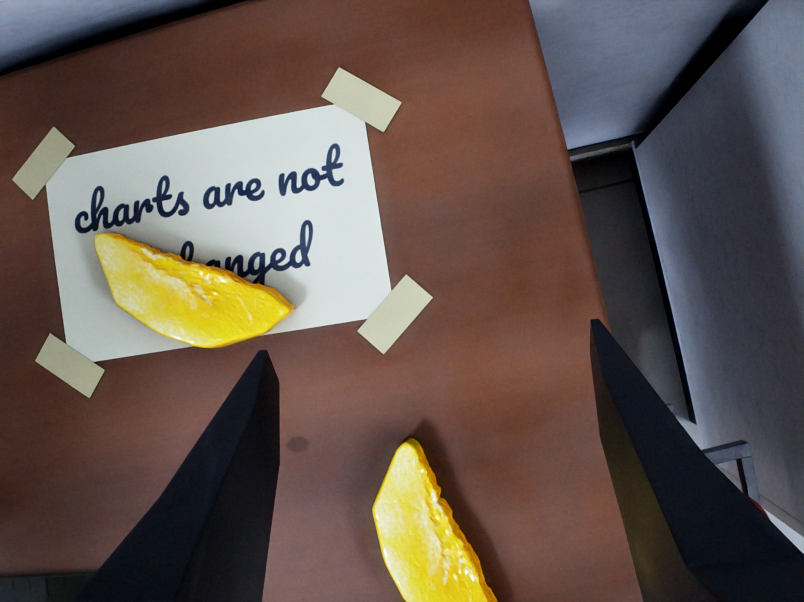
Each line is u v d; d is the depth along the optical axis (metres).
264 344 0.431
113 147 0.440
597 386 0.166
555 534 0.418
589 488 0.417
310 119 0.431
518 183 0.422
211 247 0.434
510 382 0.421
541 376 0.420
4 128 0.445
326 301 0.428
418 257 0.425
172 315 0.419
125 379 0.437
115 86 0.440
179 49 0.438
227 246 0.433
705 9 0.676
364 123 0.428
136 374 0.437
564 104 0.926
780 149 0.646
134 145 0.438
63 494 0.439
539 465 0.419
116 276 0.422
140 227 0.437
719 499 0.131
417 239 0.426
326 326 0.429
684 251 1.043
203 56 0.436
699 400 1.143
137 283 0.421
